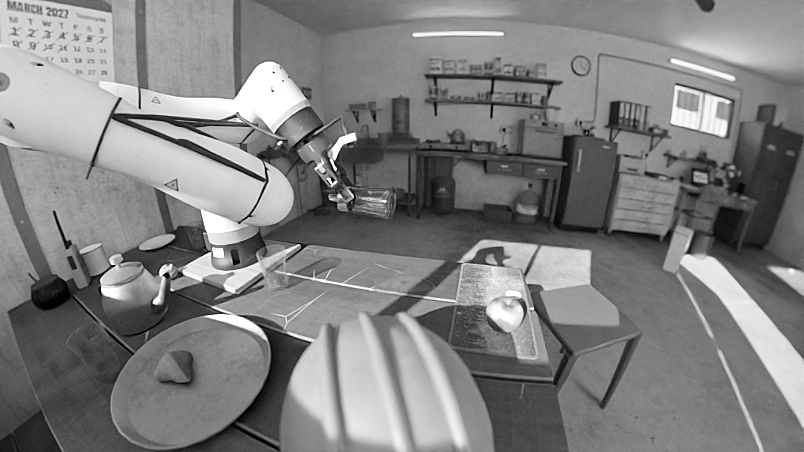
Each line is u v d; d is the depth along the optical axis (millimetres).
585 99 2668
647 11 1534
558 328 777
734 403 627
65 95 150
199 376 292
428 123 3333
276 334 398
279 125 487
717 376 787
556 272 1967
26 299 354
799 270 1448
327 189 3595
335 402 152
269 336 392
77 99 162
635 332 700
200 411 243
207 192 338
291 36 2589
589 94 2629
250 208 407
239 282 514
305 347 377
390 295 513
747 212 2007
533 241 2565
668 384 851
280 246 692
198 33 794
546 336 1315
